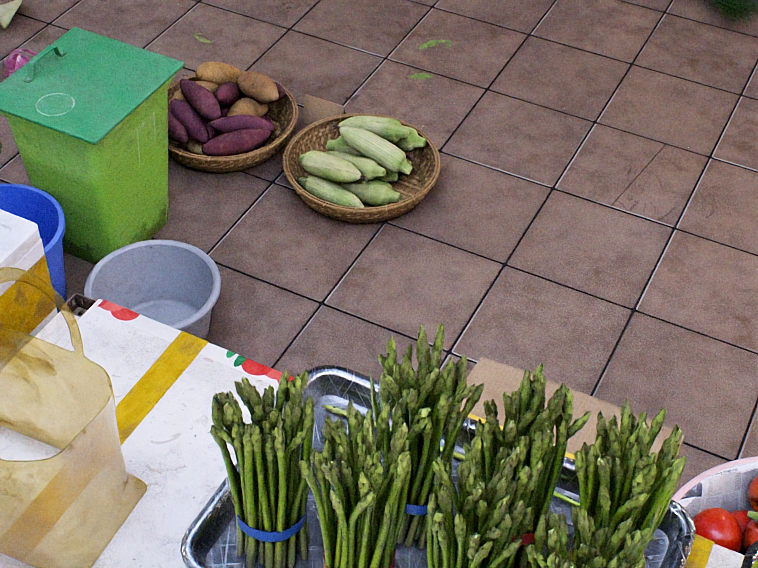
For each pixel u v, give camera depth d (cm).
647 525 133.4
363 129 272.5
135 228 258.0
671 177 286.8
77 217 250.4
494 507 129.1
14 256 190.1
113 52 247.3
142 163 249.5
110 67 243.4
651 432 136.9
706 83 315.7
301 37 327.5
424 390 140.3
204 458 168.9
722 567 157.7
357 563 144.4
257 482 142.3
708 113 306.0
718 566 157.8
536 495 145.9
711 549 159.6
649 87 313.9
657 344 246.9
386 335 247.2
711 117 304.8
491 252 266.2
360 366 240.8
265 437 136.5
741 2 330.4
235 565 156.1
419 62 320.0
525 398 142.0
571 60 322.3
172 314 249.8
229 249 265.0
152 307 251.2
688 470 223.7
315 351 243.5
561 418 143.3
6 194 241.7
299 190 268.7
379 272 260.7
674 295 257.5
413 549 158.5
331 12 337.2
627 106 307.5
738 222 275.4
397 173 278.9
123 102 234.7
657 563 157.7
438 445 143.7
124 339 185.1
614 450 132.9
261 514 147.2
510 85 313.2
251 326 248.2
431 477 148.5
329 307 253.0
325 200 272.1
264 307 252.3
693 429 230.8
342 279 258.9
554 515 126.5
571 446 195.8
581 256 265.9
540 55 323.7
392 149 271.3
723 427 231.3
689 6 343.6
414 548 158.6
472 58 321.9
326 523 138.9
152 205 261.0
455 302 254.5
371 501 129.0
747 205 279.9
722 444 228.3
